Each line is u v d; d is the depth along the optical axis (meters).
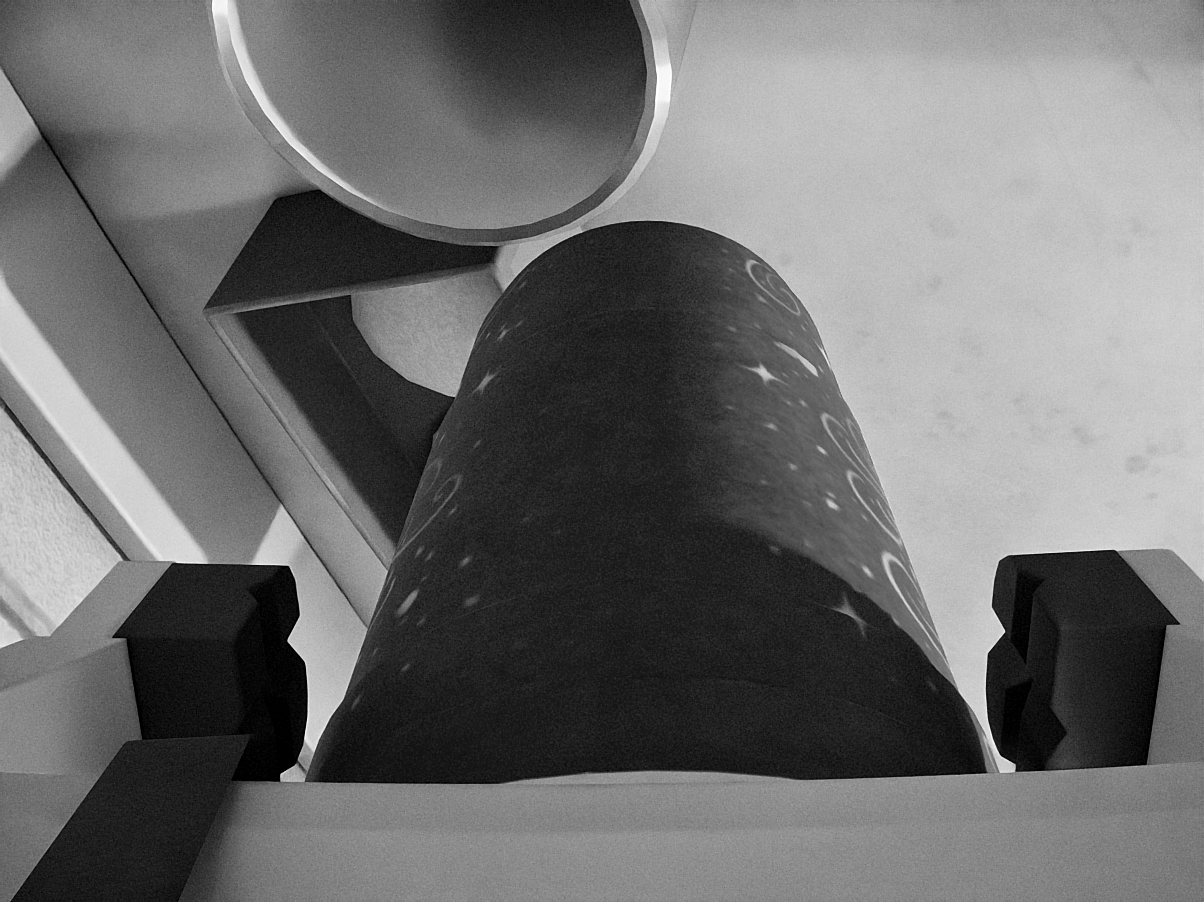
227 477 0.448
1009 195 0.320
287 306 0.368
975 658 0.459
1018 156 0.312
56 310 0.373
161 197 0.380
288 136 0.235
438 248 0.317
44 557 0.383
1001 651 0.111
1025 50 0.291
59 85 0.357
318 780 0.105
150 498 0.409
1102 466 0.379
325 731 0.114
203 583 0.102
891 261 0.343
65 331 0.377
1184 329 0.337
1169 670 0.093
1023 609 0.104
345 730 0.107
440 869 0.052
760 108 0.318
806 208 0.336
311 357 0.376
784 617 0.104
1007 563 0.107
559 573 0.110
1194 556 0.399
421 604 0.117
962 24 0.290
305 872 0.052
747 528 0.116
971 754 0.105
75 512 0.397
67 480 0.390
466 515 0.125
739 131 0.324
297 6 0.240
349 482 0.387
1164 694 0.093
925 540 0.419
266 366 0.356
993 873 0.051
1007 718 0.107
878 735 0.094
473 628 0.106
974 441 0.383
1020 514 0.401
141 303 0.410
